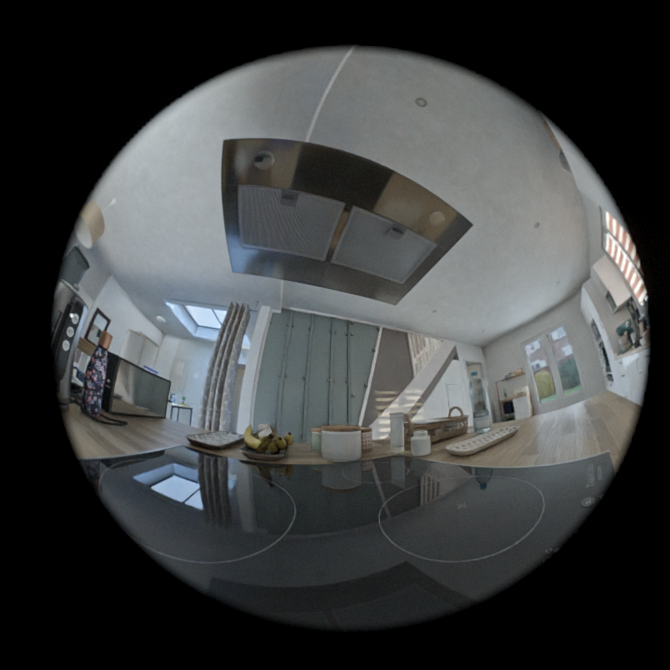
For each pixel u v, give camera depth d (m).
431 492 0.166
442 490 0.163
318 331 2.419
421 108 0.295
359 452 0.421
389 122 0.452
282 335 2.188
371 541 0.081
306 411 1.868
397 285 0.785
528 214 0.767
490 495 0.104
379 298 0.881
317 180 0.348
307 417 1.854
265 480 0.209
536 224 0.811
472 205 0.941
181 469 0.131
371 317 2.701
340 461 0.384
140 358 2.314
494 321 2.723
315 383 2.078
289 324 2.279
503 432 0.365
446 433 0.554
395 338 2.931
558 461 0.076
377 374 2.482
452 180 0.788
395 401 2.352
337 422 1.953
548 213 0.613
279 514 0.117
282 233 0.513
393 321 2.813
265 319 2.116
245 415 1.535
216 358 1.702
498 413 3.107
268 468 0.273
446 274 1.778
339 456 0.390
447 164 0.673
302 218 0.467
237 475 0.198
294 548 0.064
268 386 1.842
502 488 0.105
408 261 0.646
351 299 2.281
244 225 0.451
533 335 2.549
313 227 0.505
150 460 0.096
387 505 0.151
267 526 0.088
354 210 0.449
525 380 2.610
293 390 1.937
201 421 1.267
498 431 0.386
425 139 0.529
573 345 1.497
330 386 2.116
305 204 0.421
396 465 0.327
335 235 0.540
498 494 0.097
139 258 0.947
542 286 1.591
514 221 0.916
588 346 1.110
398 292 0.833
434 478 0.214
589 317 0.938
